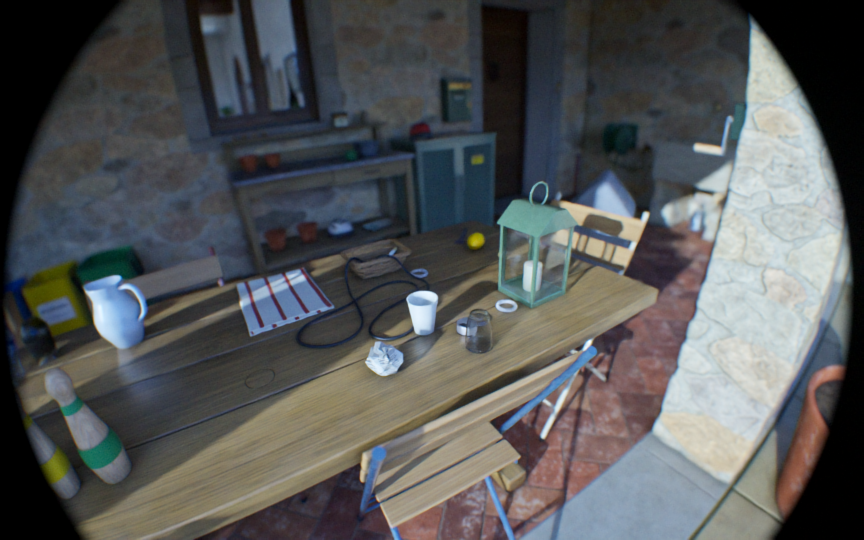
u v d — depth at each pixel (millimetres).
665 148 3319
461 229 1543
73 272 2221
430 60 3220
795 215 842
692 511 1138
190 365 816
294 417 664
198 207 2710
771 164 858
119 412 680
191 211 2688
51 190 2114
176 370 800
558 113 4255
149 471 558
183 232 2710
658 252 3079
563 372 700
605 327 905
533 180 4775
